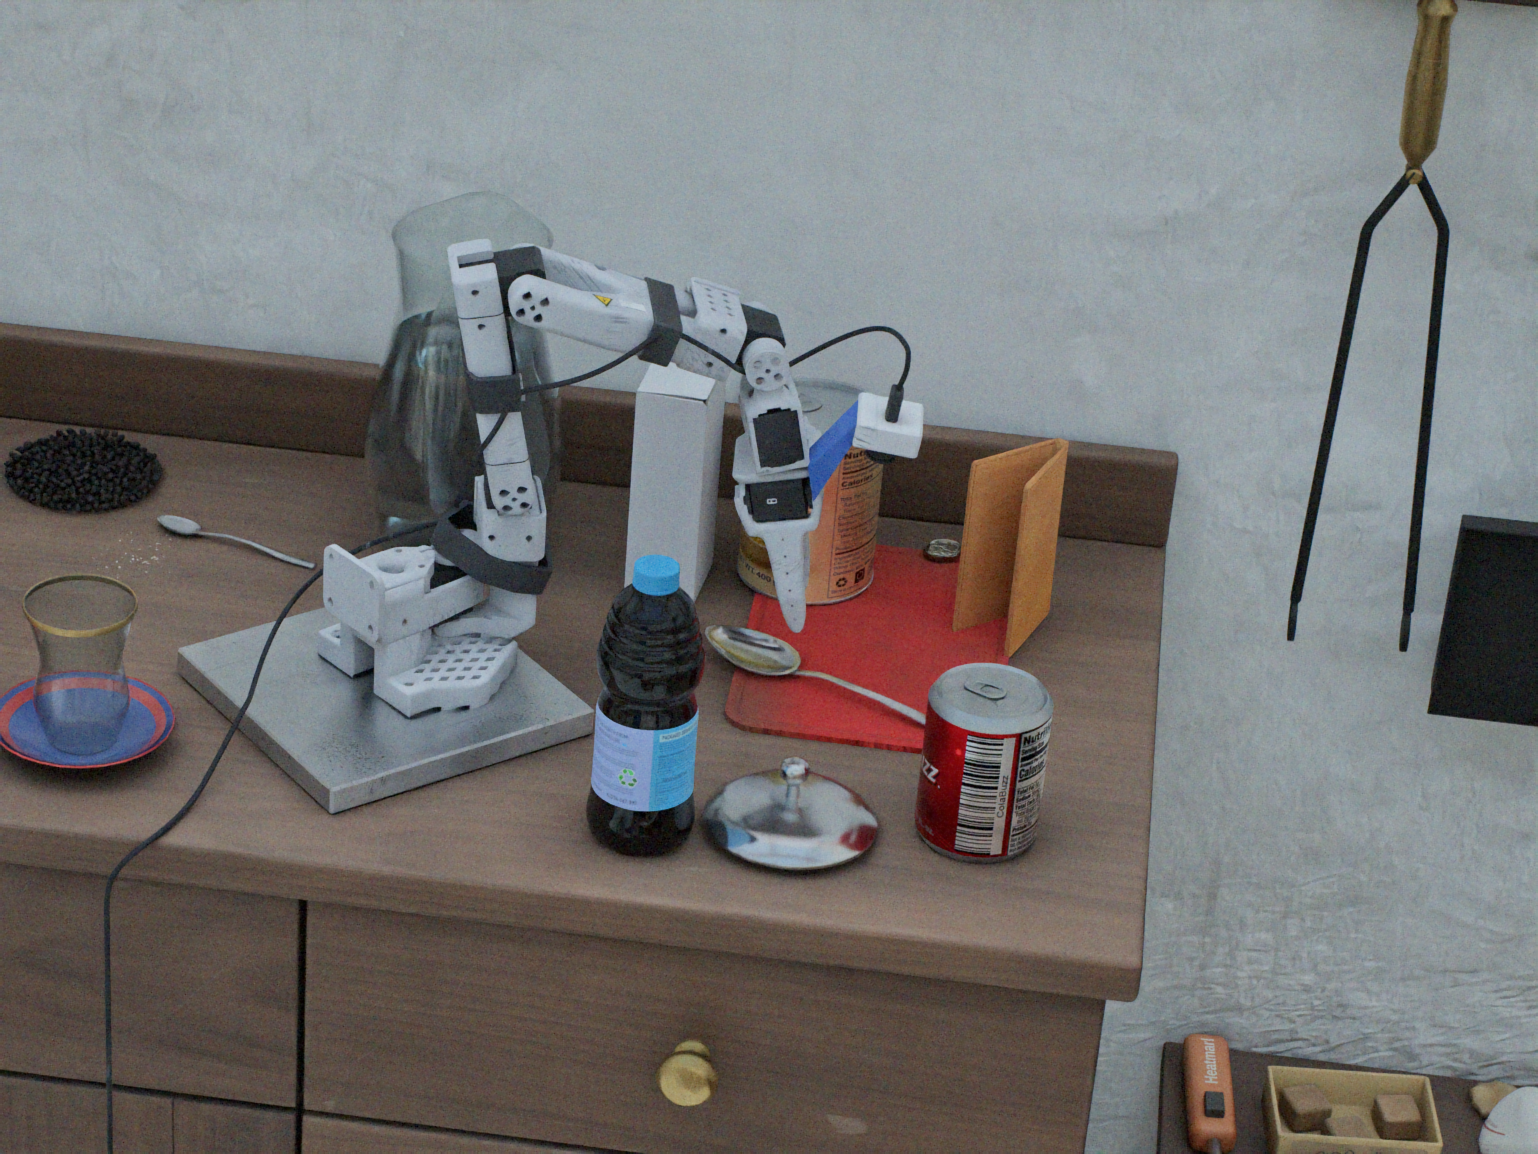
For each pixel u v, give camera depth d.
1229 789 2.657
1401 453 2.515
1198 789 2.661
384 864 2.211
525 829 2.246
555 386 2.230
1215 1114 2.652
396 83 2.491
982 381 2.533
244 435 2.601
